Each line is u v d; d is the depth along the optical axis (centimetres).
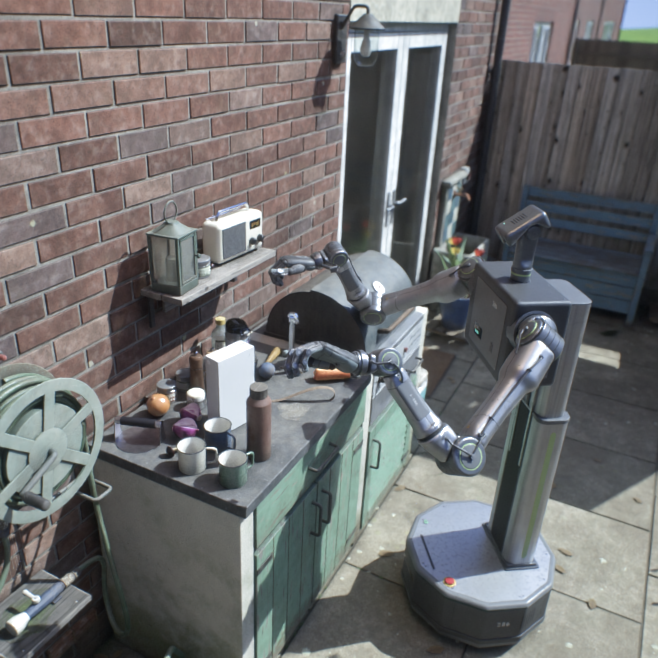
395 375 165.5
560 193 546.8
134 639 239.5
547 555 258.4
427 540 263.2
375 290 275.7
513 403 177.4
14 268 169.0
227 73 228.0
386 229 421.1
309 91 281.2
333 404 232.0
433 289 239.3
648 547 302.0
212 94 223.9
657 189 520.6
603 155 528.4
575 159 539.1
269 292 292.7
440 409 399.0
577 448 368.3
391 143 393.1
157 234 200.3
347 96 325.6
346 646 248.1
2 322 169.7
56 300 183.9
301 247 309.9
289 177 283.9
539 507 238.9
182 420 210.2
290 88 267.2
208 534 194.7
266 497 195.7
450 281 234.9
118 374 215.7
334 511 256.5
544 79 527.2
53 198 174.7
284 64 259.1
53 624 186.8
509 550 249.6
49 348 186.0
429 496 327.0
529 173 560.7
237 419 215.6
